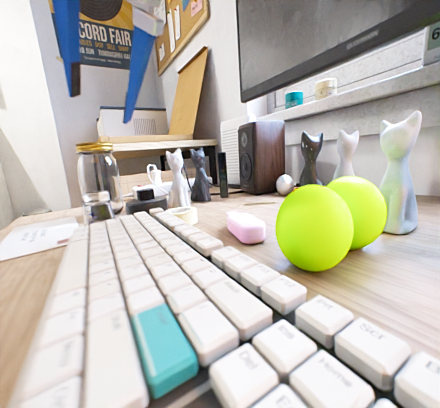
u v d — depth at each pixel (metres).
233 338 0.090
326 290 0.167
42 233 0.397
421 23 0.244
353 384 0.066
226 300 0.110
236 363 0.077
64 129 1.374
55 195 2.859
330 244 0.164
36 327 0.157
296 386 0.068
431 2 0.235
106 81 1.466
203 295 0.117
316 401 0.063
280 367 0.074
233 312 0.101
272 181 0.582
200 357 0.085
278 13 0.393
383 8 0.269
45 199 2.809
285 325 0.090
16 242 0.357
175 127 1.157
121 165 1.570
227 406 0.068
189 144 0.935
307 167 0.386
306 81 0.731
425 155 0.426
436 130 0.409
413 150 0.440
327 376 0.068
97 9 1.399
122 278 0.147
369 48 0.287
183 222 0.257
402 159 0.250
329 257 0.168
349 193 0.202
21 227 0.459
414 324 0.129
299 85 0.752
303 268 0.185
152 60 1.605
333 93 0.537
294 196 0.183
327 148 0.589
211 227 0.347
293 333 0.086
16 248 0.327
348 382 0.066
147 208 0.374
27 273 0.245
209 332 0.092
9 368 0.126
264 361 0.077
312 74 0.358
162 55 1.418
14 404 0.084
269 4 0.406
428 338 0.120
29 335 0.150
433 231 0.255
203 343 0.086
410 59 0.506
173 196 0.500
